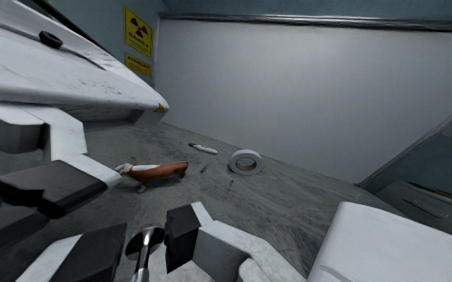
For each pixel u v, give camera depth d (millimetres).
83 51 66
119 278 104
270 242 174
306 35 475
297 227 217
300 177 491
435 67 394
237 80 620
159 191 215
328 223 251
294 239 190
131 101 64
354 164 563
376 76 446
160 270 116
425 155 872
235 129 715
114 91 59
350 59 455
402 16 707
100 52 73
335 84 493
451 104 408
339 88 493
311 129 577
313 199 336
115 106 58
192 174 298
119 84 68
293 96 558
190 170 315
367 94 471
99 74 62
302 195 342
